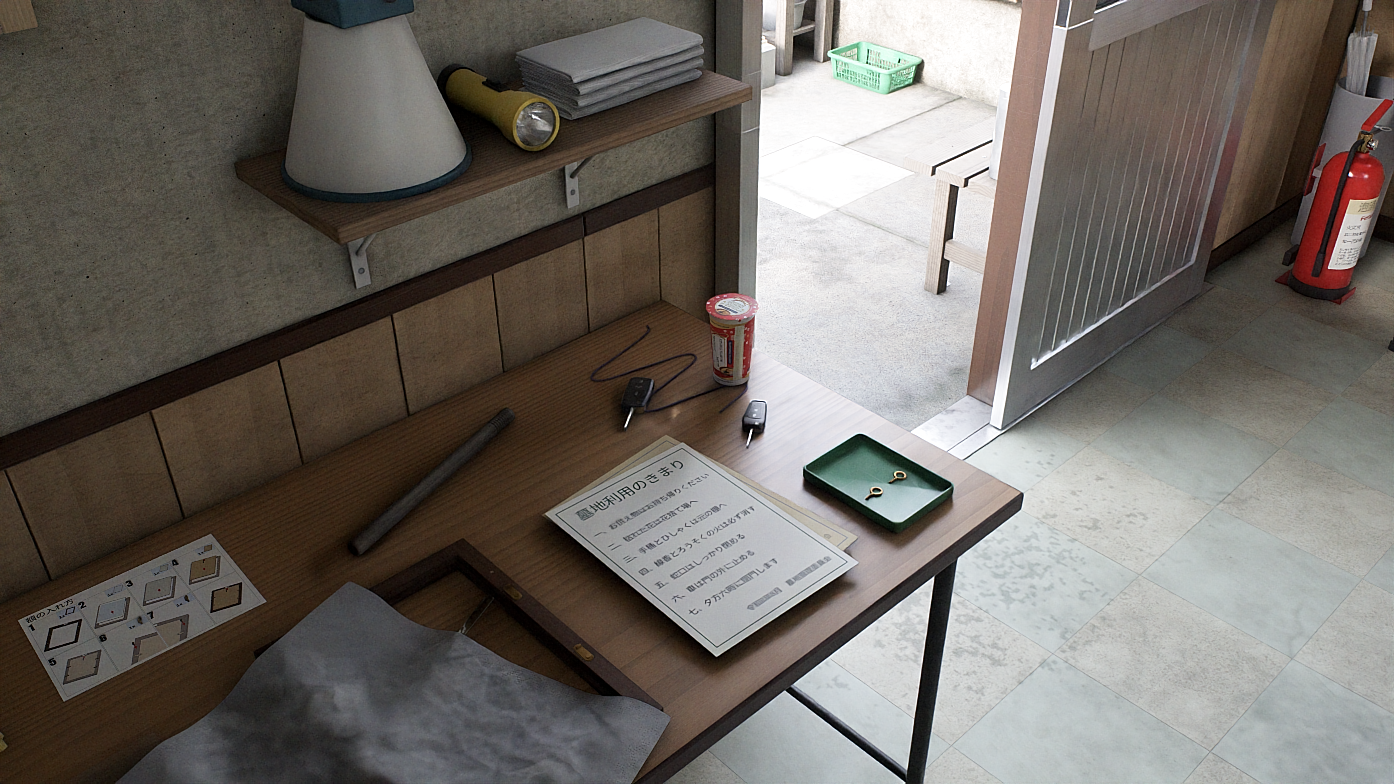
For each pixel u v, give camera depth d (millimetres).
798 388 1624
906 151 4119
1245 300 3253
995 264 2670
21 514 1276
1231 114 2934
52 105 1135
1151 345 3066
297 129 1196
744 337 1582
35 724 1154
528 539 1372
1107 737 2031
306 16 1160
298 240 1373
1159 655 2184
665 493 1420
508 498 1433
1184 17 2568
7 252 1161
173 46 1189
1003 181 2567
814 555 1328
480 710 1163
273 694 1167
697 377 1648
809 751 2011
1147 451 2695
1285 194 3569
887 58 4722
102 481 1324
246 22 1230
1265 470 2634
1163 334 3110
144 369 1307
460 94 1347
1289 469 2636
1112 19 2345
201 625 1261
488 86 1315
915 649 2201
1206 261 3215
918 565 1331
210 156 1261
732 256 1842
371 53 1152
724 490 1424
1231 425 2775
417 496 1413
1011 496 1429
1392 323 3147
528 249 1606
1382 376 2940
